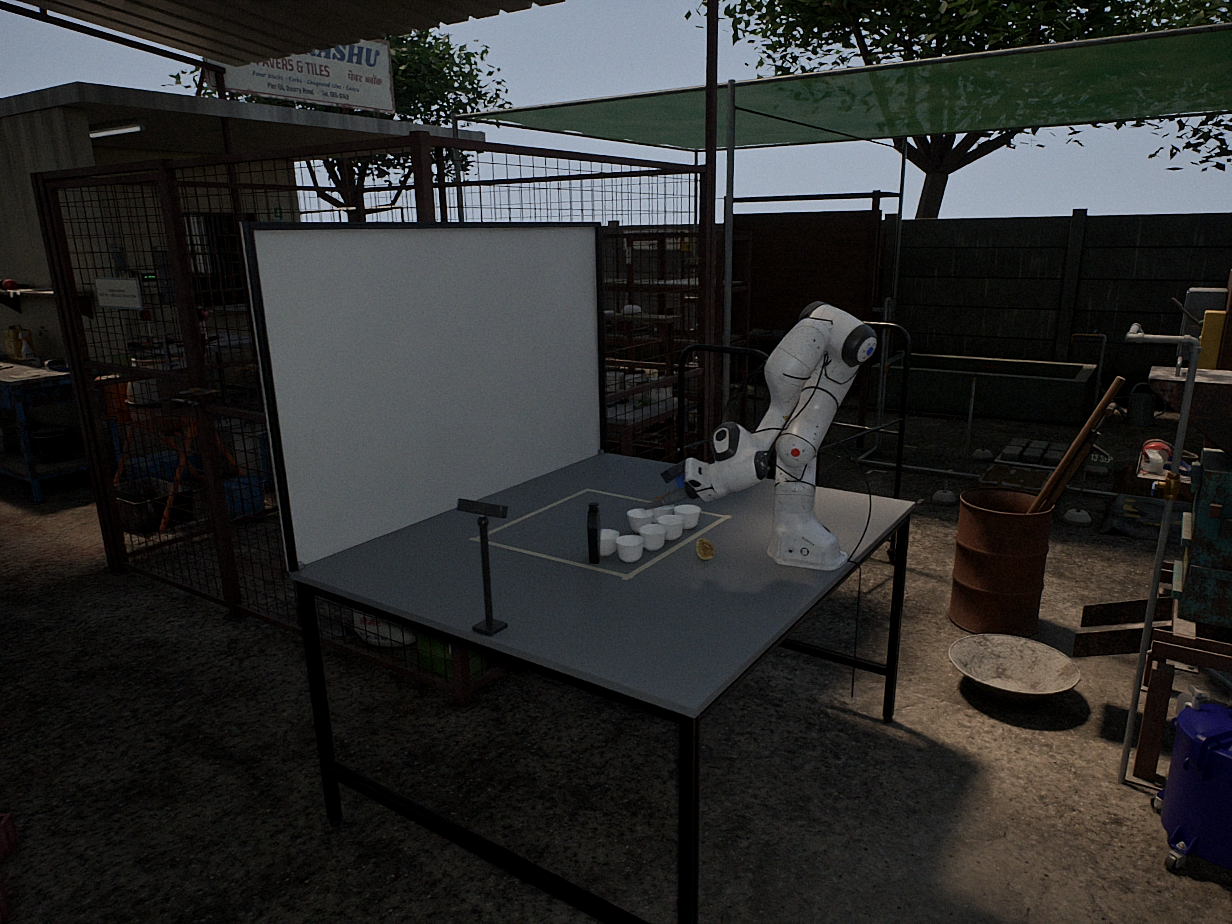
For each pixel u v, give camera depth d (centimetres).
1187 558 270.0
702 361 444.3
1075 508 530.2
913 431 735.6
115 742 300.8
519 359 301.9
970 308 882.0
